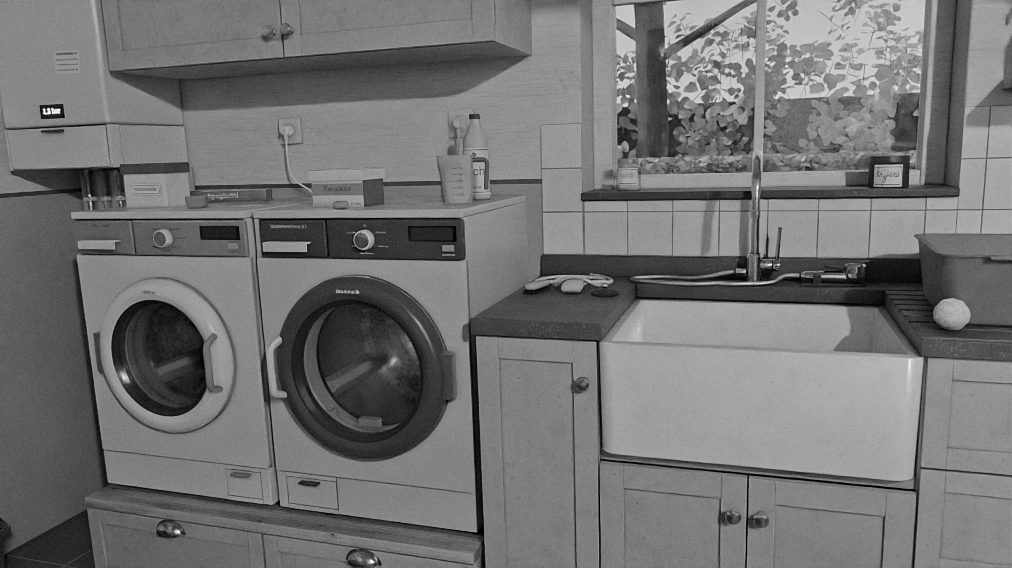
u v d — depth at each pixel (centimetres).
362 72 243.7
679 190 221.7
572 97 224.2
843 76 1358.6
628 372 166.9
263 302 202.7
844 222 206.6
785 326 200.9
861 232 205.7
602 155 240.5
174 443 221.3
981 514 152.6
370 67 242.5
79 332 285.1
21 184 261.3
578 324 169.5
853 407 153.6
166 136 259.5
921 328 155.3
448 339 187.5
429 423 188.9
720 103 1406.0
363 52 206.9
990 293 152.6
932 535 155.5
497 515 186.4
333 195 201.7
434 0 196.8
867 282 205.3
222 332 206.0
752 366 158.3
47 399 273.0
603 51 234.7
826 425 155.9
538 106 227.9
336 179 200.0
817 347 199.3
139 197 223.7
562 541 183.0
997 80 190.4
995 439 149.3
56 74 239.0
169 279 211.1
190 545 218.3
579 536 180.4
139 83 247.7
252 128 260.1
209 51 219.6
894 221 202.8
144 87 249.7
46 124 244.0
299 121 252.8
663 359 163.9
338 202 193.1
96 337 219.7
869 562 161.2
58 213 275.3
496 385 180.2
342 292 189.0
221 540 213.3
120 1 227.0
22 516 264.7
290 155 257.4
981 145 193.3
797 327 200.0
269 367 194.8
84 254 220.5
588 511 178.5
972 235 182.0
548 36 223.2
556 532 183.0
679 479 170.2
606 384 169.5
